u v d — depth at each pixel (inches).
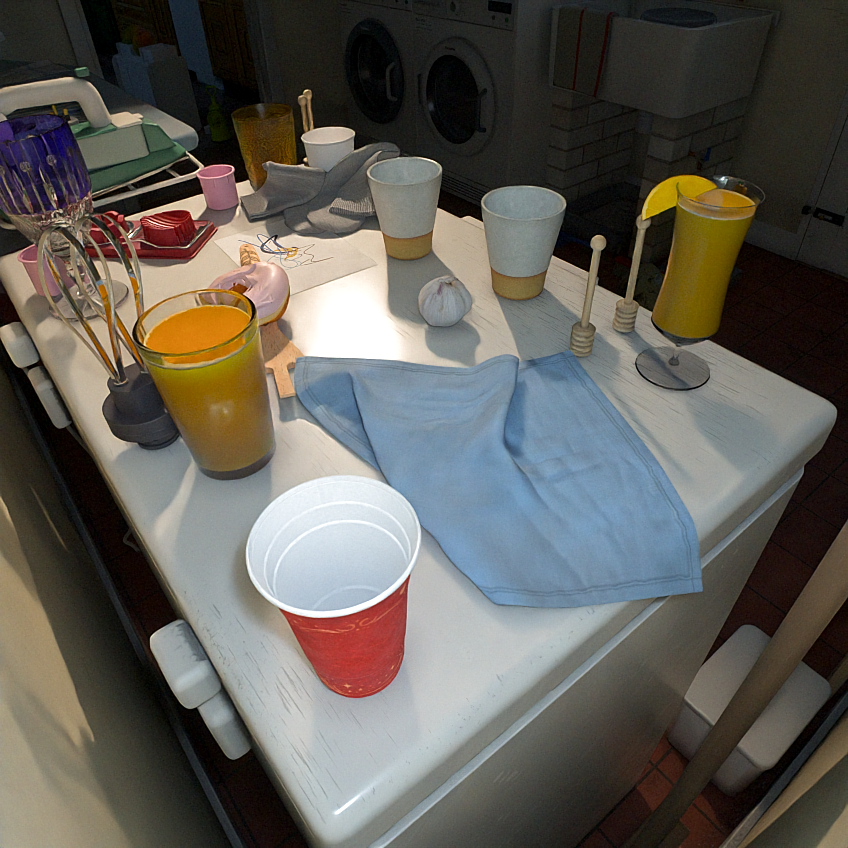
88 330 17.44
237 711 17.57
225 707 17.11
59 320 25.70
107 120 33.85
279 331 23.84
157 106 142.90
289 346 23.12
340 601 14.47
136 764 21.96
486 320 24.44
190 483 18.61
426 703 13.53
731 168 96.34
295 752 12.88
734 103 86.67
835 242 88.98
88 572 43.87
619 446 18.97
